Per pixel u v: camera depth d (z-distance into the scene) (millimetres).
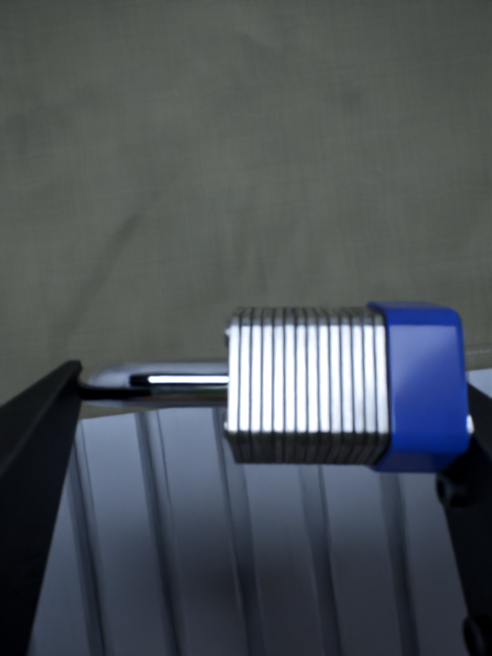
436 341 69
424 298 204
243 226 203
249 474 208
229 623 210
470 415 77
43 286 205
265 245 203
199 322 205
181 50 201
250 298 204
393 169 202
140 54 202
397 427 67
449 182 202
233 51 201
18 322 206
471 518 74
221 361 76
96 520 209
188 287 205
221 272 204
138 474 208
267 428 69
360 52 200
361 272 204
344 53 201
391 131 201
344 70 201
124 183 203
